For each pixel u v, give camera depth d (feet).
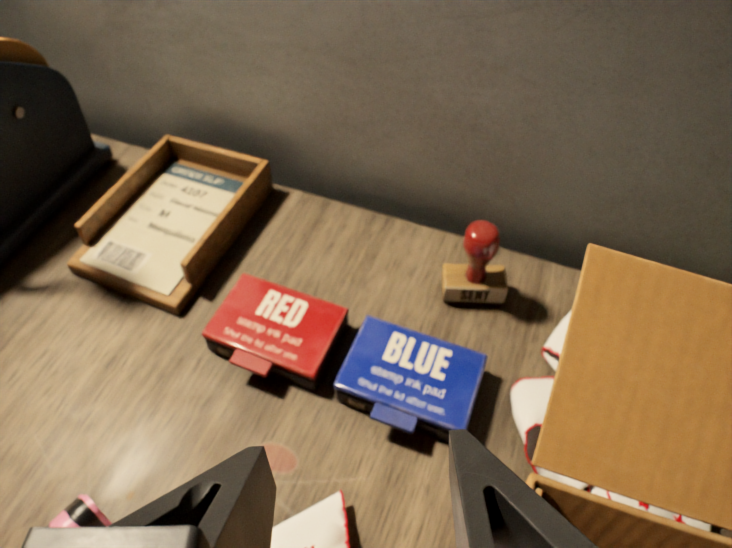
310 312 1.405
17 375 1.353
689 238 1.451
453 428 1.192
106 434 1.250
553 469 0.801
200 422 1.276
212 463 1.209
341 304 1.511
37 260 1.627
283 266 1.605
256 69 1.654
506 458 1.215
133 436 1.249
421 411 1.219
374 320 1.388
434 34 1.363
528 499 0.358
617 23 1.171
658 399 0.786
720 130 1.227
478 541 0.336
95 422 1.270
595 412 0.803
